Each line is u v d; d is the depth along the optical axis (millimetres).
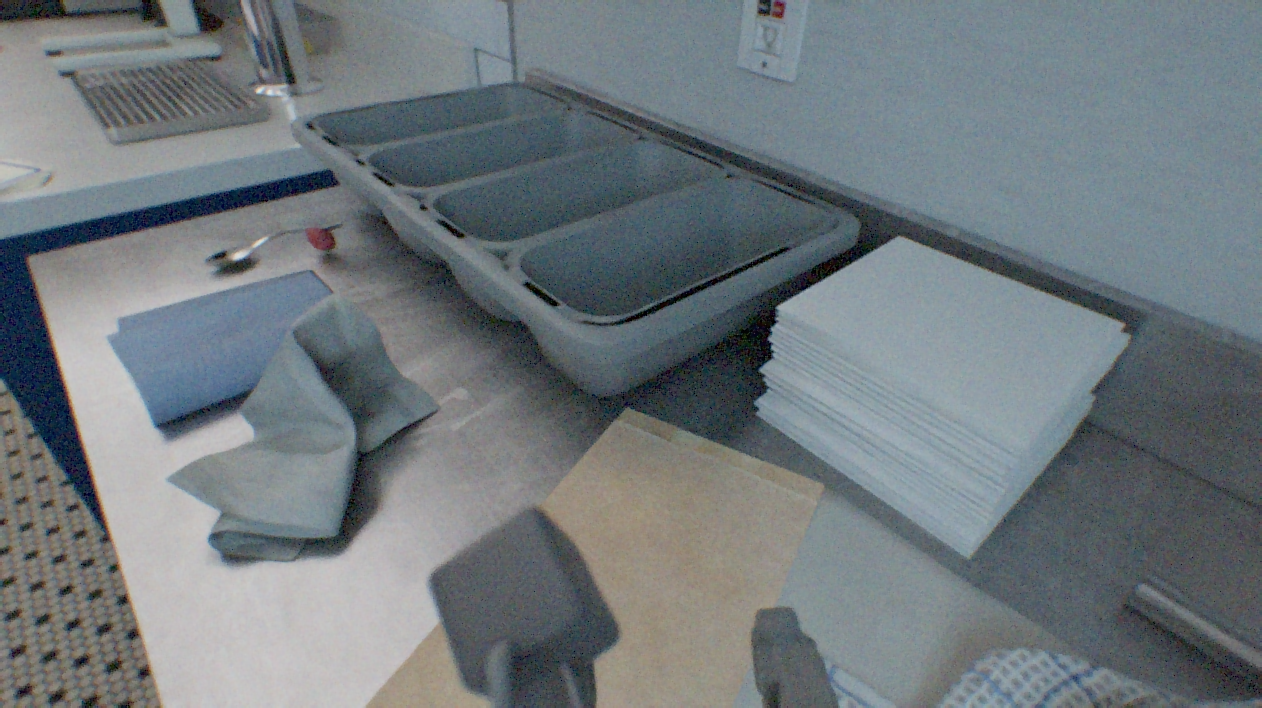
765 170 640
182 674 317
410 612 348
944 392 368
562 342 403
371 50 1226
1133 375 462
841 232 529
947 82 505
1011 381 378
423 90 1128
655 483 421
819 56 577
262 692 311
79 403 465
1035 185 485
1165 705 298
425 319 569
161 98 1016
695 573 367
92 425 448
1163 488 446
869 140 571
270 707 306
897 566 384
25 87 1044
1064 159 465
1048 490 439
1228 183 404
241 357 480
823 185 597
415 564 371
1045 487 441
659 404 492
